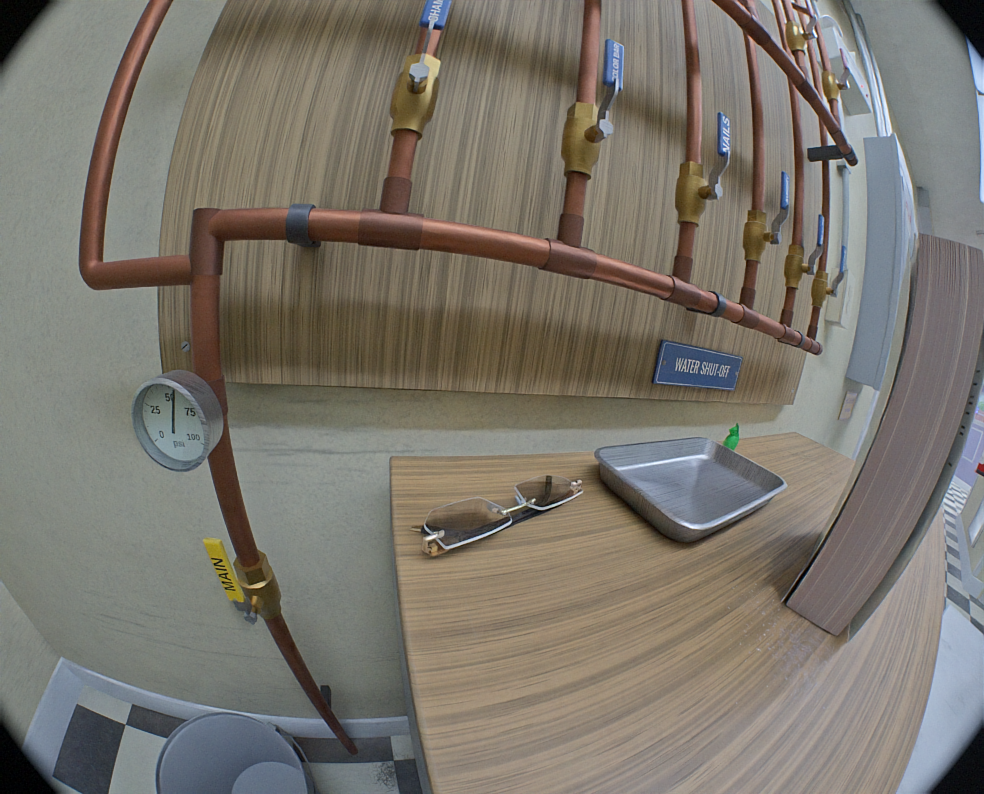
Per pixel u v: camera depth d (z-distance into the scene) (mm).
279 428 254
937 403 66
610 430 365
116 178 130
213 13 100
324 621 337
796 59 180
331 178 193
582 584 161
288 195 187
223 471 194
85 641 208
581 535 204
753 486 280
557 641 124
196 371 168
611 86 160
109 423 189
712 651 111
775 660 96
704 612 137
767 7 218
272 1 111
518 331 275
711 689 91
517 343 278
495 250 209
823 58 186
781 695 76
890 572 85
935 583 92
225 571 177
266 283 202
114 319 170
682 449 336
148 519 227
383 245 190
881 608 100
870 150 405
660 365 331
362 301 230
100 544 206
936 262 58
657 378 335
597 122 175
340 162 190
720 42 222
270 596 233
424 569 160
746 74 247
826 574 112
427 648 114
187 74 121
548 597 151
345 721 437
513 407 317
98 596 213
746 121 272
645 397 343
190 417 142
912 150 601
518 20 177
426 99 157
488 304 260
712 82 242
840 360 589
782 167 313
